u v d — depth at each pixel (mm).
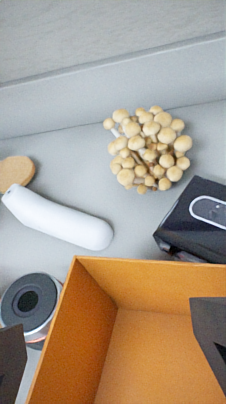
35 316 389
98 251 514
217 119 566
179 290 383
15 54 581
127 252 500
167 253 460
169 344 421
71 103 617
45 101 620
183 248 443
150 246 494
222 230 438
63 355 365
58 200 582
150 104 602
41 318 386
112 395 412
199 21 514
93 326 412
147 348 426
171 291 390
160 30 529
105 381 422
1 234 583
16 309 401
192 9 503
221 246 429
